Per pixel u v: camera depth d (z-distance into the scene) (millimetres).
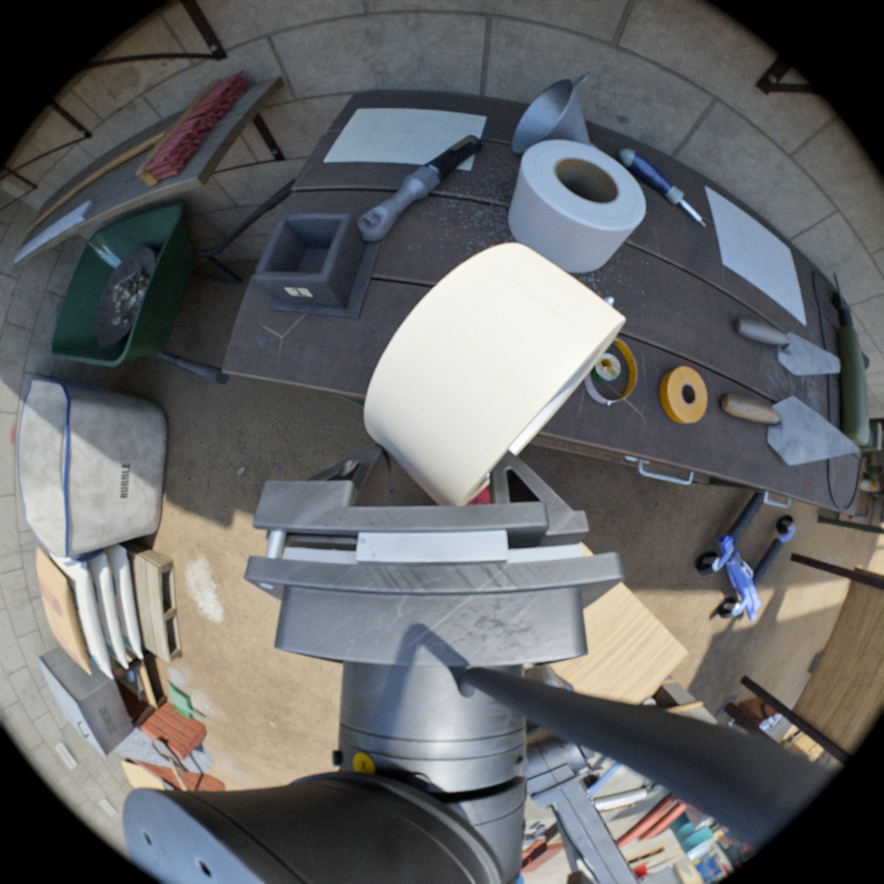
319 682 1235
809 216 270
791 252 370
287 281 307
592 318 95
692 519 1213
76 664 703
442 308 99
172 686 1225
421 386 104
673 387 355
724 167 334
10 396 583
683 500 1215
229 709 1242
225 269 1081
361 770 53
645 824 1076
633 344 376
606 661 379
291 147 579
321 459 1247
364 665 74
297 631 73
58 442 938
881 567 1110
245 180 698
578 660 380
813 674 637
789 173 219
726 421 372
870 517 962
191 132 282
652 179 354
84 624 733
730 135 247
